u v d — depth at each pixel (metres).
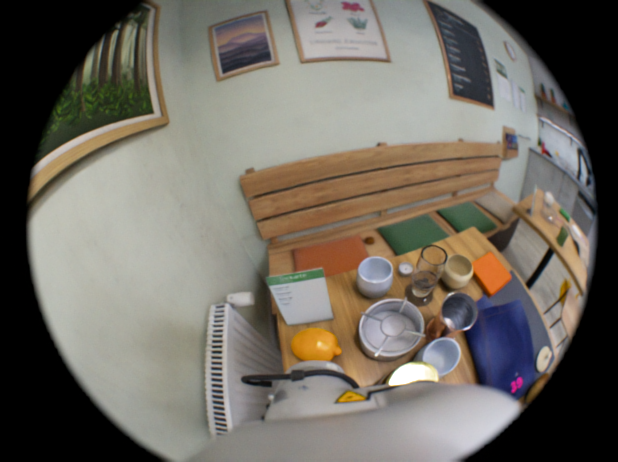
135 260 0.263
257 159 0.819
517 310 0.228
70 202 0.098
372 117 0.786
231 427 0.179
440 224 0.979
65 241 0.082
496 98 0.690
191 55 0.440
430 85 0.687
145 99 0.277
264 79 0.612
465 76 0.618
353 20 0.452
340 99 0.718
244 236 1.040
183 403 0.183
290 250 1.045
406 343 0.303
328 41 0.530
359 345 0.333
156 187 0.382
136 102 0.242
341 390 0.105
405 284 0.430
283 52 0.547
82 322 0.073
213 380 0.286
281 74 0.612
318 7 0.392
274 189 0.870
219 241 0.747
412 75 0.655
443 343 0.244
